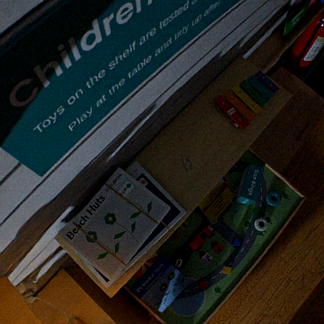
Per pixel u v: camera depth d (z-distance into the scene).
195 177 0.824
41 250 0.756
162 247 1.349
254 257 1.339
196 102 0.896
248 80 0.898
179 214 0.743
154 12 0.413
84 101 0.439
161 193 0.758
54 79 0.349
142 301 1.255
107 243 0.679
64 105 0.404
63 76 0.359
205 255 1.341
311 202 1.928
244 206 1.414
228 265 1.327
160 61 0.543
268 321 1.688
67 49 0.330
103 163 0.695
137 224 0.694
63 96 0.388
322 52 2.328
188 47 0.617
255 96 0.881
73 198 0.693
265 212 1.405
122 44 0.411
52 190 0.573
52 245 0.803
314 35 1.444
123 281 0.735
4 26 0.247
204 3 0.508
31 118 0.364
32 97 0.339
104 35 0.365
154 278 1.176
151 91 0.627
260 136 1.614
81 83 0.401
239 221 1.391
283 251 1.826
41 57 0.306
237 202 1.419
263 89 0.889
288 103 1.683
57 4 0.279
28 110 0.349
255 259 1.336
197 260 1.333
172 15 0.457
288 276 1.776
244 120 0.855
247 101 0.874
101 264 0.663
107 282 0.688
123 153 0.757
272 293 1.743
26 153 0.406
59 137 0.451
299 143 1.606
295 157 2.027
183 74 0.711
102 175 0.745
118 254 0.671
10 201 0.469
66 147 0.490
